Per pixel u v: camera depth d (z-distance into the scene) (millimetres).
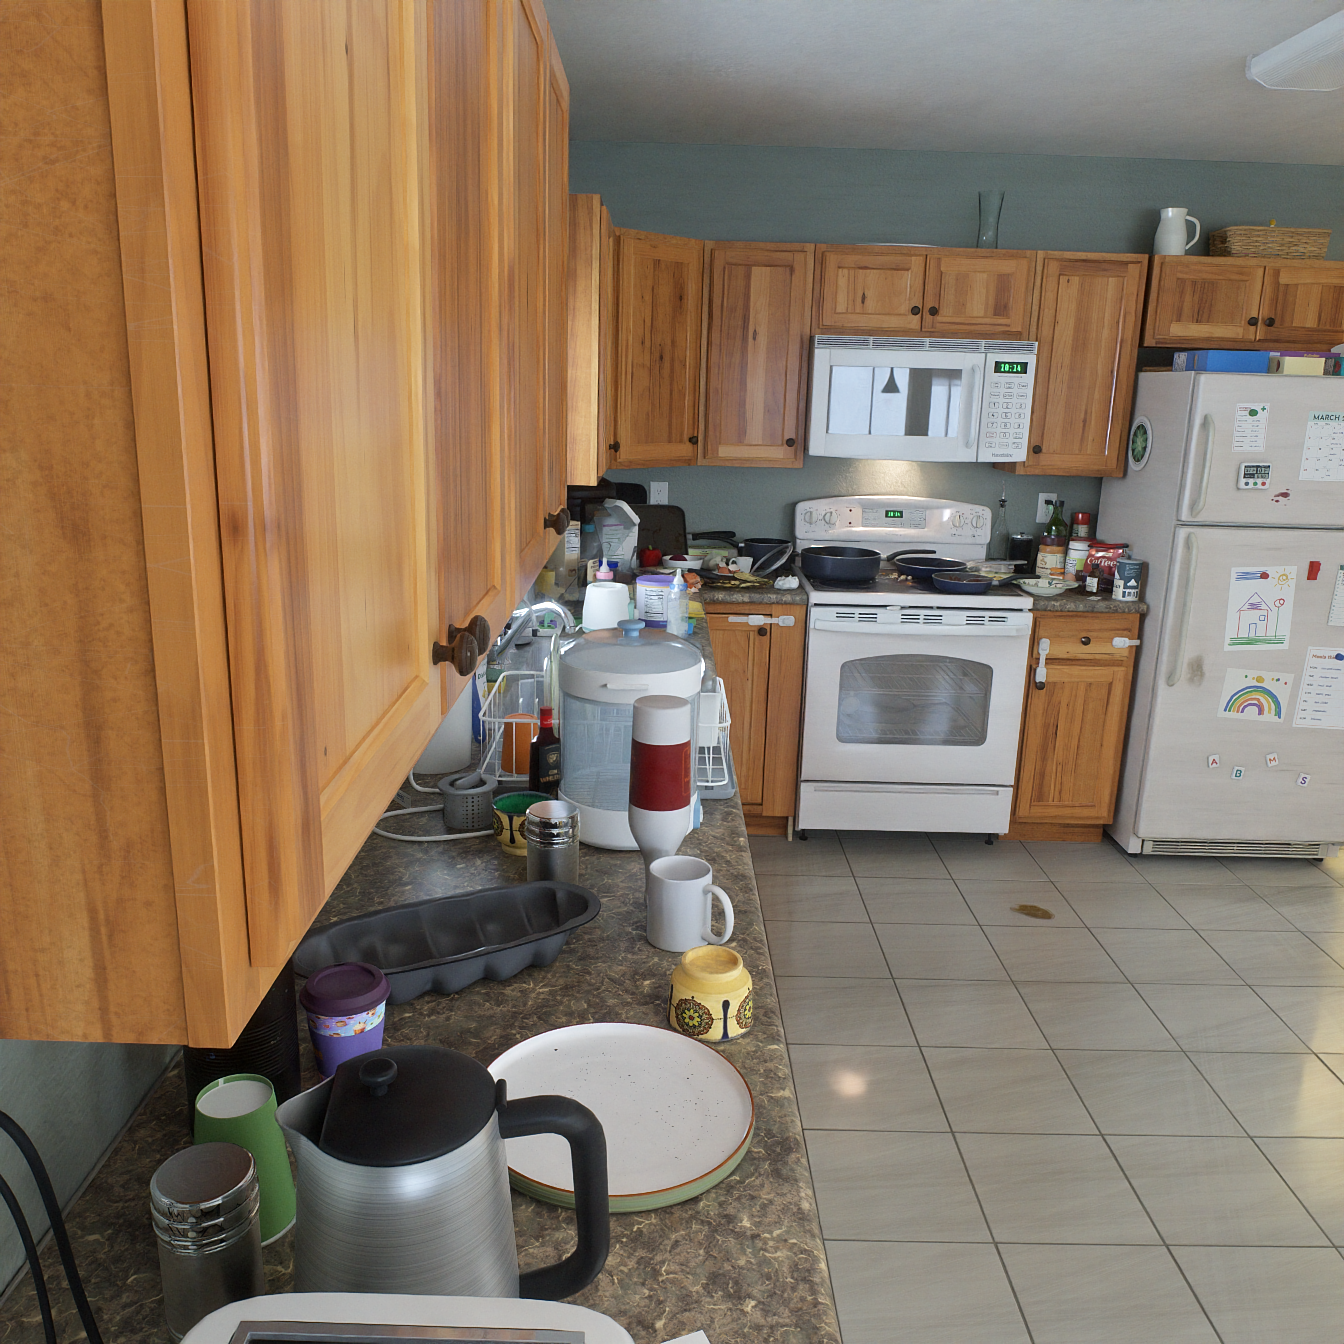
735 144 4049
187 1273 771
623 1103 1081
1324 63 2595
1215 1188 2330
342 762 595
